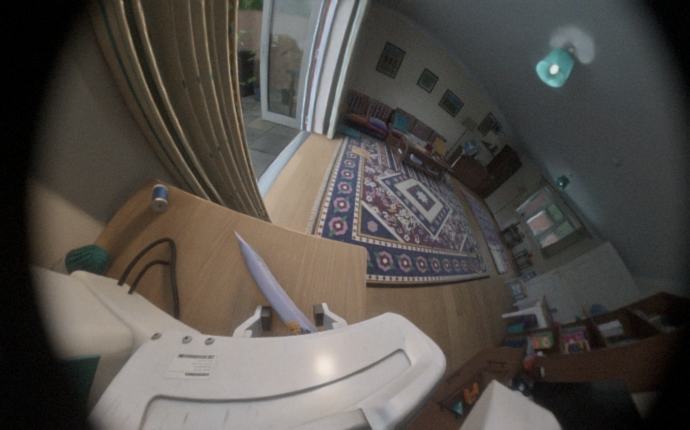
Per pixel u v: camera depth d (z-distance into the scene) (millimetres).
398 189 1711
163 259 61
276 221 850
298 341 59
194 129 141
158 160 94
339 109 1669
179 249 82
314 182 1219
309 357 50
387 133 2538
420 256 1194
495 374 348
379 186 1576
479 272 1414
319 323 101
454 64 1677
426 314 860
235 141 304
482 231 2278
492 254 1873
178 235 88
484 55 996
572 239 1124
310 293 148
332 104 1836
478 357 595
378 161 1951
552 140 1012
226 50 121
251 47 1352
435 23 1013
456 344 744
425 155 1856
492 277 1520
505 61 785
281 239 171
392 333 80
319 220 1004
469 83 1881
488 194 3920
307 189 1137
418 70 1922
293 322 86
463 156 2929
